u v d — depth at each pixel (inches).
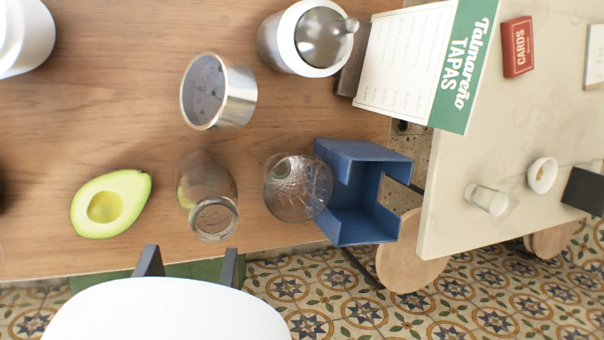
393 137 56.49
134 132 14.66
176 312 3.18
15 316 34.70
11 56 8.65
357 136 19.28
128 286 3.42
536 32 23.07
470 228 25.94
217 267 30.81
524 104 24.55
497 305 45.63
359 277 50.53
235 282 4.71
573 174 29.55
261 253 52.71
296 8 11.43
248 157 17.08
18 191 13.28
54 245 14.48
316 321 40.89
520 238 66.63
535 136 26.14
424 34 13.33
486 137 23.81
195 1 14.15
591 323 41.65
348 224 18.12
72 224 13.26
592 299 46.98
